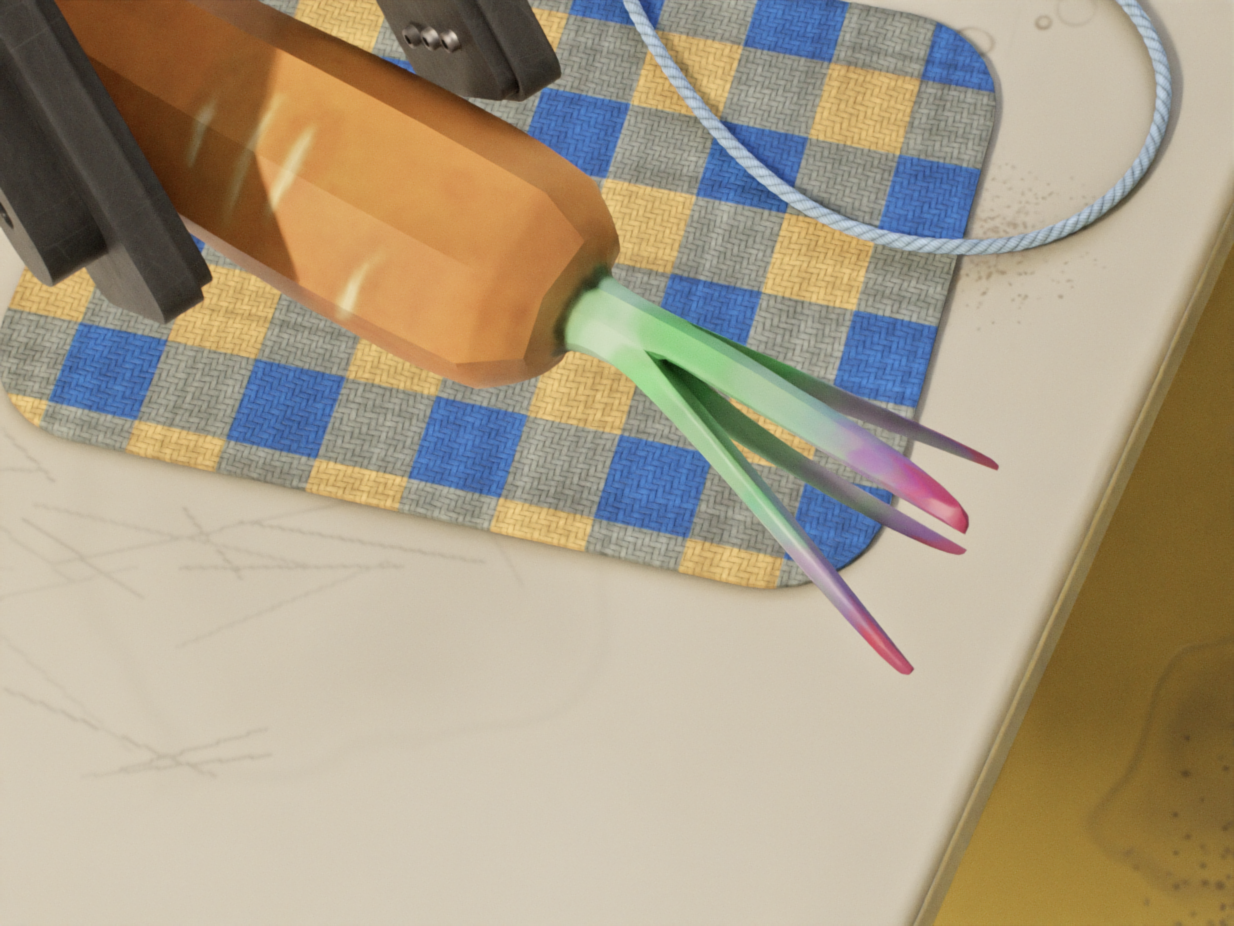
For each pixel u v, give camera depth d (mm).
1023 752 993
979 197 742
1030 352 723
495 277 378
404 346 387
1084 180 742
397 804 685
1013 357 723
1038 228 737
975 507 707
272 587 710
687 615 700
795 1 768
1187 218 736
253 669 701
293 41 392
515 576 707
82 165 371
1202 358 1050
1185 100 750
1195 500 1027
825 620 697
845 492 385
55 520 721
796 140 750
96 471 726
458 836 681
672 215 744
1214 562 1017
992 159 747
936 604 697
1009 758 992
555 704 693
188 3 393
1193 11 761
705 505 709
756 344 727
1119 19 762
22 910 680
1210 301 1059
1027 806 985
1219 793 982
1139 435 722
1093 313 726
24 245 385
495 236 379
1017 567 700
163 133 390
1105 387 718
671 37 766
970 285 732
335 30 774
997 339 725
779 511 374
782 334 727
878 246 736
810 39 763
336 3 777
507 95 390
